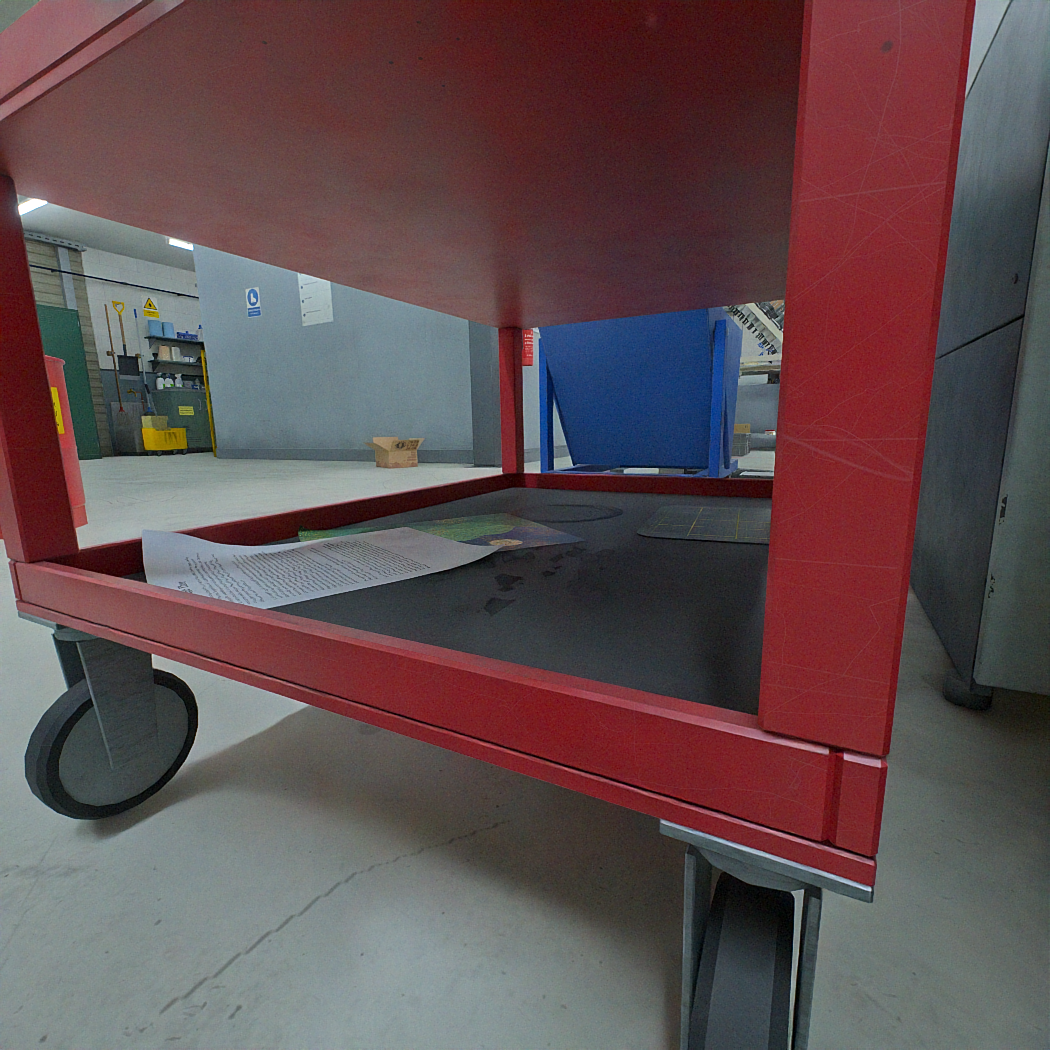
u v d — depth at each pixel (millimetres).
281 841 435
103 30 261
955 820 443
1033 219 506
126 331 7338
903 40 126
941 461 797
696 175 405
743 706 243
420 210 461
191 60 268
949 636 680
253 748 562
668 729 184
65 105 303
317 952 342
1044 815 447
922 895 374
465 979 324
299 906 375
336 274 648
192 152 357
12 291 390
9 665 775
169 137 338
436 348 4574
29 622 950
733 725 175
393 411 4908
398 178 400
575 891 383
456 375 4526
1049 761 516
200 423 7845
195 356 8167
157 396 7620
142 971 332
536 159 376
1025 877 387
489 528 668
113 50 260
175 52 262
